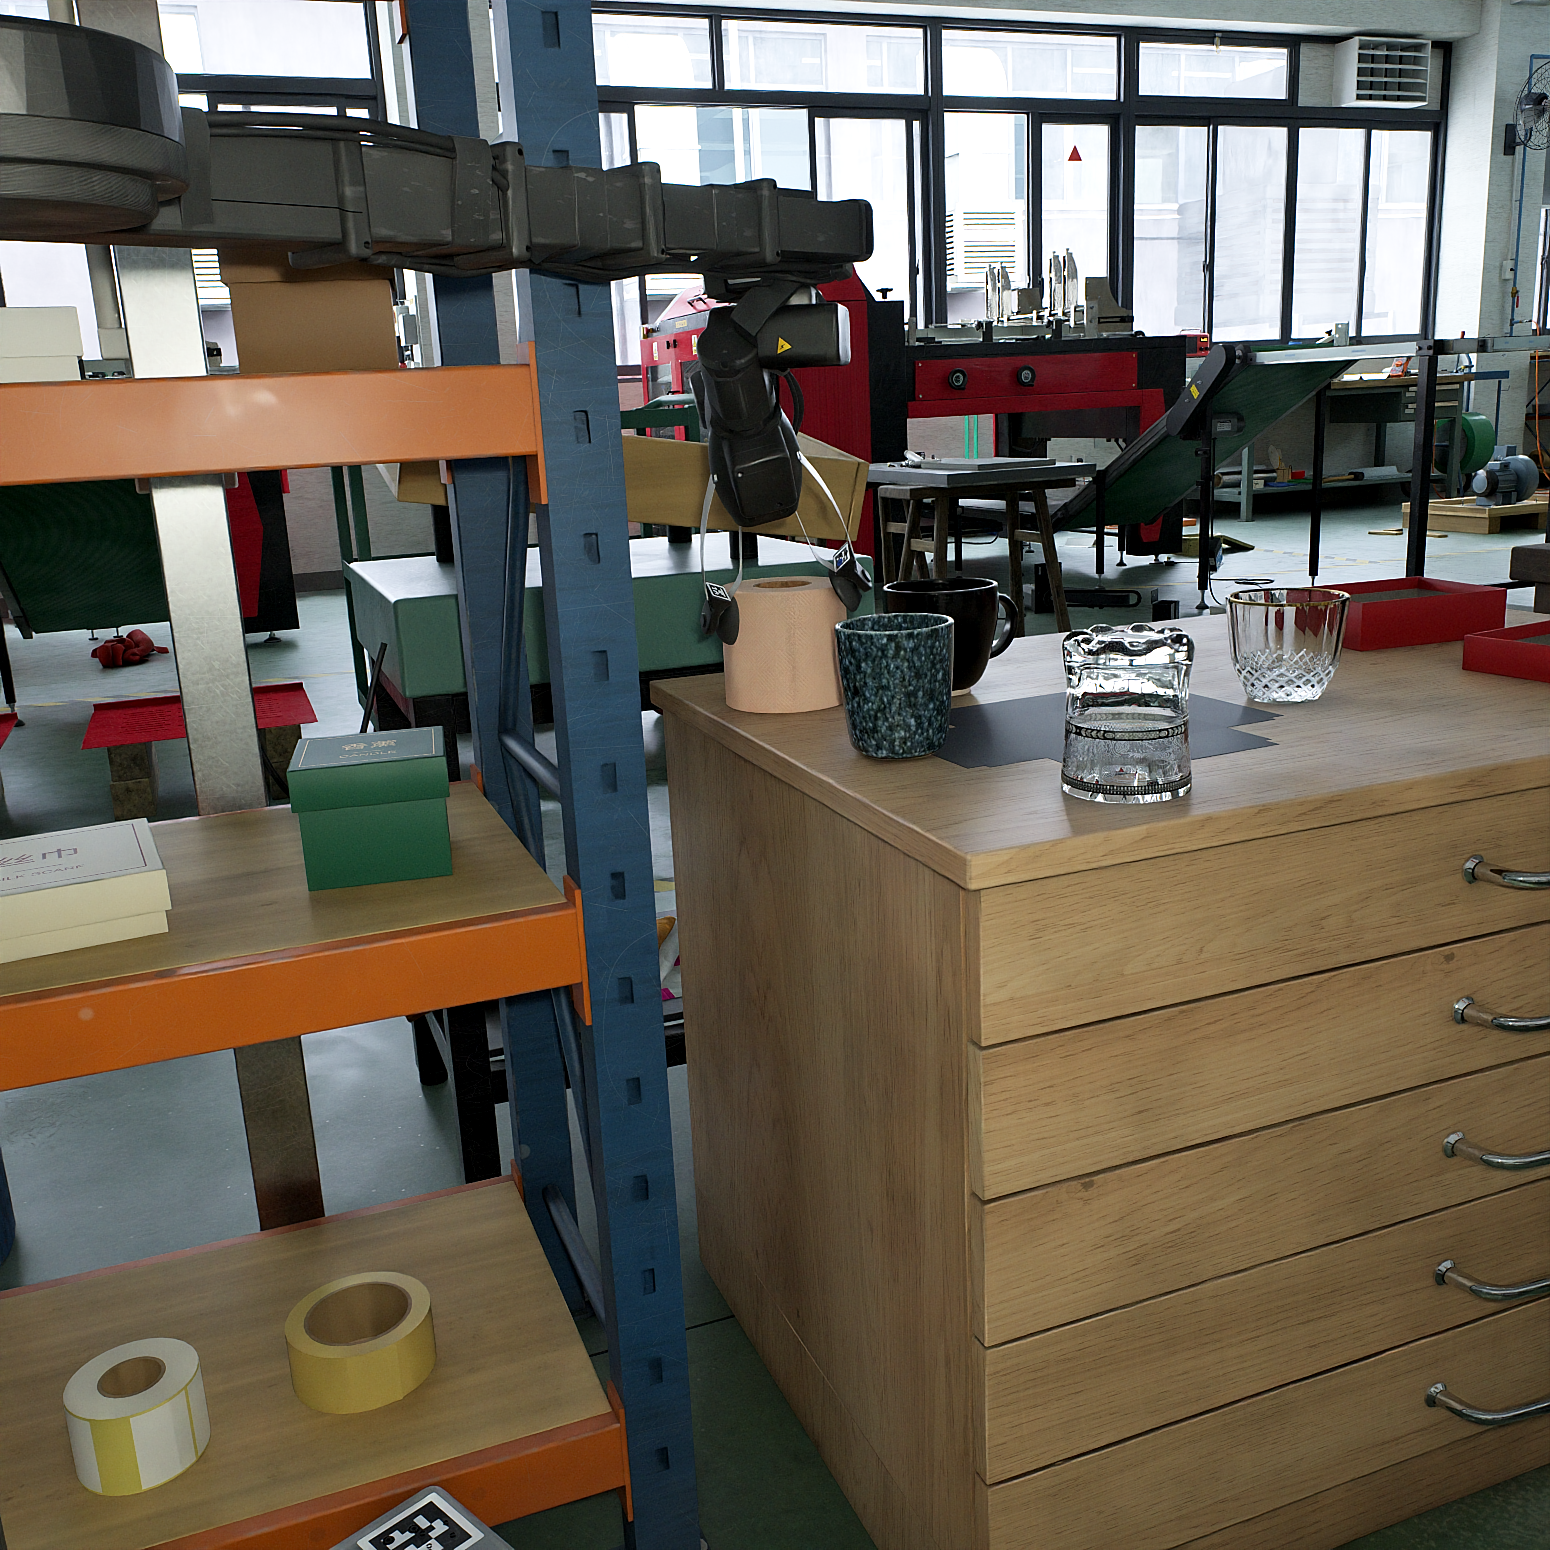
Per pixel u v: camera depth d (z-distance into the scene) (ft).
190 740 4.165
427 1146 5.863
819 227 2.887
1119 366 22.243
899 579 16.219
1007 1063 2.821
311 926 3.125
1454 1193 3.365
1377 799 2.971
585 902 3.163
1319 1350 3.311
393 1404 3.590
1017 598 16.814
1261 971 3.008
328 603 23.707
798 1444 4.087
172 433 2.680
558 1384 3.633
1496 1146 3.383
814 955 3.559
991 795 3.025
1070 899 2.793
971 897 2.747
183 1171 5.763
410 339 24.856
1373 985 3.132
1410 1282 3.374
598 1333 4.622
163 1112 6.271
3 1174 5.305
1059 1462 3.104
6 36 1.417
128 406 2.644
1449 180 33.212
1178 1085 2.991
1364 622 4.361
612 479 2.988
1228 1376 3.223
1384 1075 3.201
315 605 23.530
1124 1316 3.072
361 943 3.018
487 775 4.233
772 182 2.742
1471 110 32.417
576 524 2.981
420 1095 6.308
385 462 2.829
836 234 2.924
